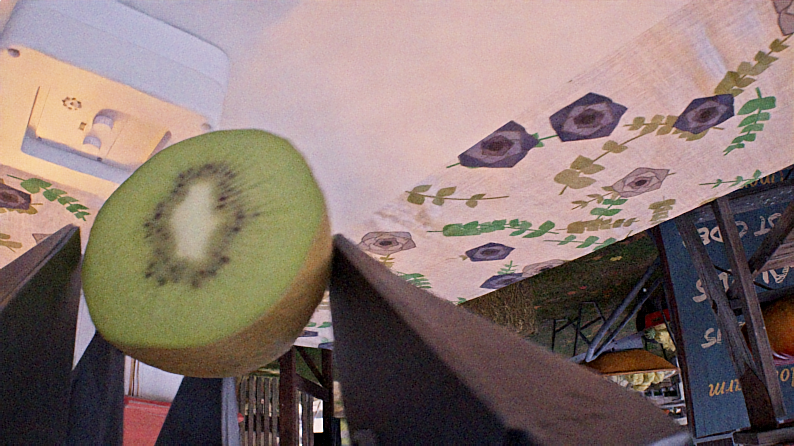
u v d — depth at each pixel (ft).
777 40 0.763
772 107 0.950
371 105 0.940
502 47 0.810
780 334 2.512
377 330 0.273
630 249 8.875
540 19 0.750
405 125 1.003
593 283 10.623
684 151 1.122
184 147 0.367
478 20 0.754
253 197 0.319
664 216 1.464
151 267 0.290
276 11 0.717
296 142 1.035
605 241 1.623
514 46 0.807
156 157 0.365
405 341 0.240
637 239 8.419
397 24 0.757
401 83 0.887
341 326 0.329
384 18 0.745
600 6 0.720
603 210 1.405
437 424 0.209
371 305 0.281
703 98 0.932
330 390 10.817
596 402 0.179
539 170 1.189
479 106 0.955
